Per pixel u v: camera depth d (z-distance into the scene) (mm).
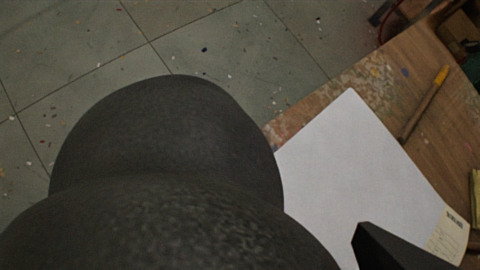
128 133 91
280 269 55
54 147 1186
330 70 1638
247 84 1488
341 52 1698
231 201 64
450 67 596
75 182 85
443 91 566
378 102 511
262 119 1451
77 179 86
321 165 446
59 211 58
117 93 109
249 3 1647
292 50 1616
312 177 437
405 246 66
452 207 488
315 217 416
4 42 1254
